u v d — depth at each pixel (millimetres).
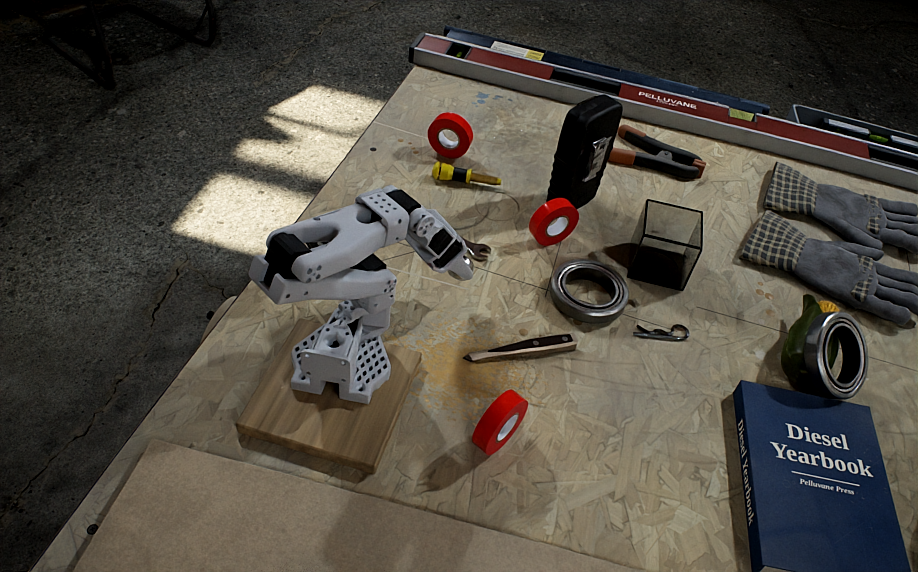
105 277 2140
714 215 1081
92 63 2946
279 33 3268
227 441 737
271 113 2820
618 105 954
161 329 2025
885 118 3275
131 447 722
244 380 791
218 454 726
